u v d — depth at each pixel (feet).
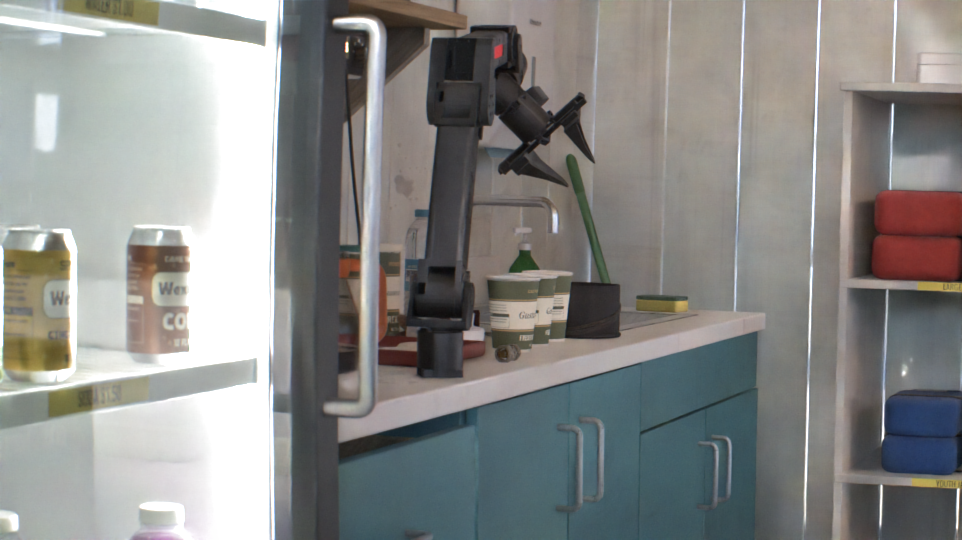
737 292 15.811
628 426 10.310
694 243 15.866
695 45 15.836
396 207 11.994
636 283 15.952
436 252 8.083
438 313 8.052
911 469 14.030
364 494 6.915
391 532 7.168
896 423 14.032
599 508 9.818
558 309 10.181
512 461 8.506
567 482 9.292
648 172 15.919
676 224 15.888
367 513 6.942
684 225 15.877
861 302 14.548
